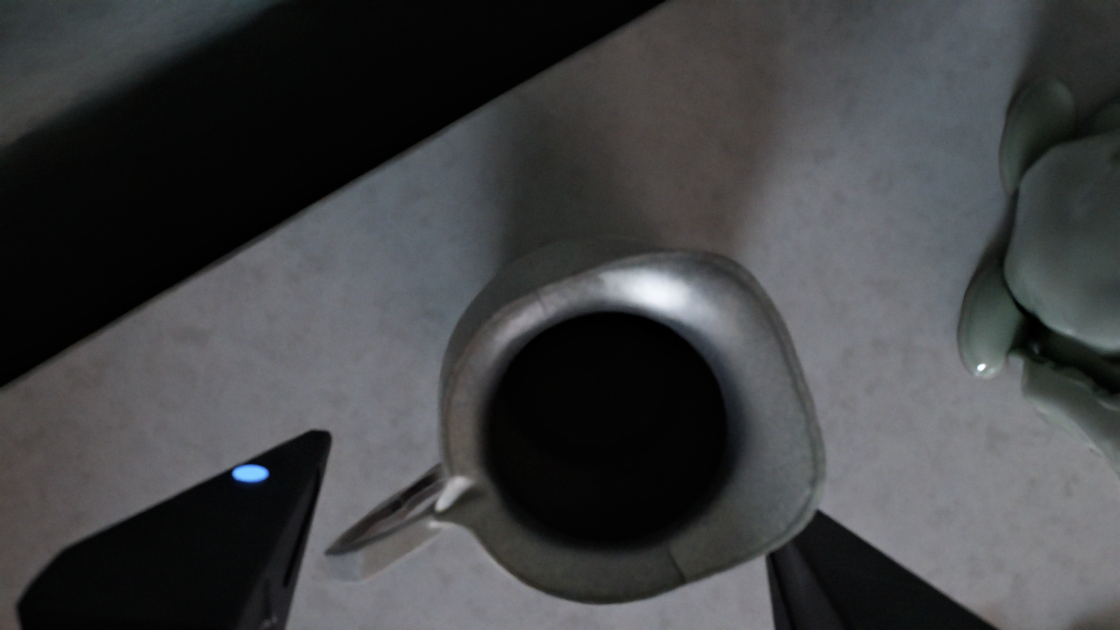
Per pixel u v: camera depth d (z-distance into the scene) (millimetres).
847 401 201
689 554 146
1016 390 201
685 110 192
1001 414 202
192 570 114
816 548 147
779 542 141
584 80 190
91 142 236
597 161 193
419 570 204
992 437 202
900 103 192
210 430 199
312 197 529
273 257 194
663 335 193
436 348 198
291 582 140
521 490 187
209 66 231
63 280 374
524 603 206
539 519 152
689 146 193
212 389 198
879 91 192
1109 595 208
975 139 193
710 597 206
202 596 109
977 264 197
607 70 190
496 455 188
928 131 193
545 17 400
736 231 195
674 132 192
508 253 195
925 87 192
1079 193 164
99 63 192
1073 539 206
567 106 191
